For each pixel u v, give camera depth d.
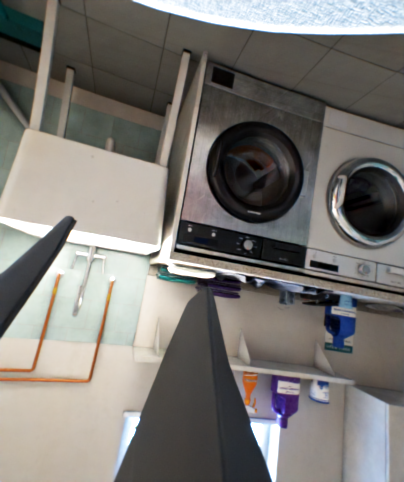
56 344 1.658
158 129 1.920
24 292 0.069
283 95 1.497
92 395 1.684
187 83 1.598
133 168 1.255
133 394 1.739
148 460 0.094
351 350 2.145
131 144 1.857
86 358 1.690
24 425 1.595
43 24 1.407
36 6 1.337
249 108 1.439
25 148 1.156
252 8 0.131
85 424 1.665
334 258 1.510
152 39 1.369
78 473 1.641
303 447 1.986
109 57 1.525
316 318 2.102
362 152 1.617
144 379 1.761
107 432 1.689
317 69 1.388
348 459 2.001
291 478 1.946
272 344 1.996
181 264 1.303
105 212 1.197
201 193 1.336
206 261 1.255
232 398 0.086
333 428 2.055
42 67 1.217
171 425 0.093
